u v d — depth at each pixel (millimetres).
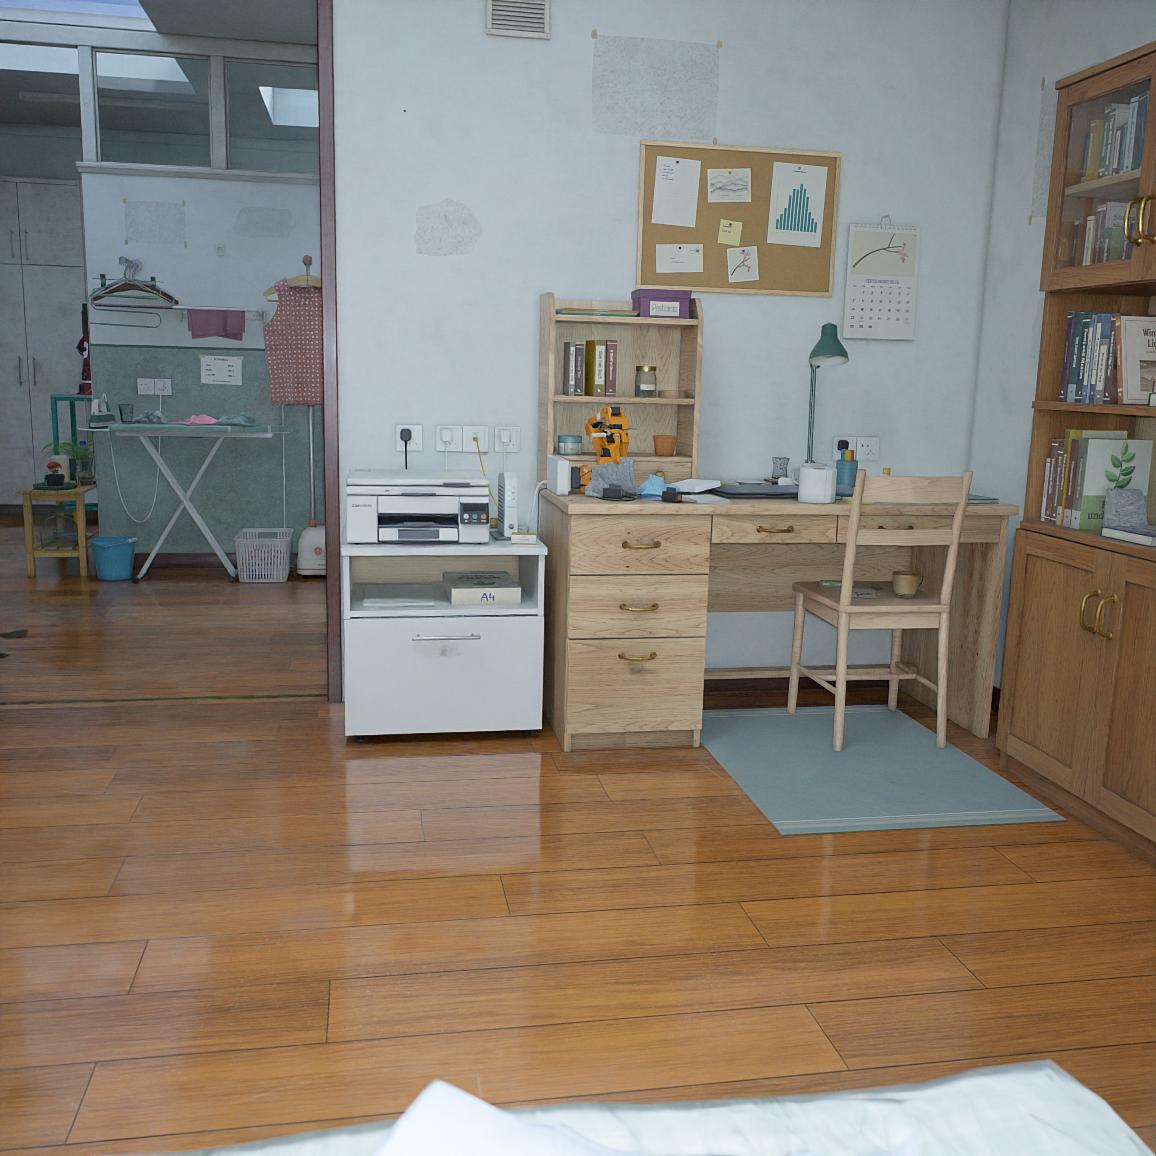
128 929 2258
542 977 2120
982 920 2389
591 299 3730
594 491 3371
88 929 2254
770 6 3662
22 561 6280
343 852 2640
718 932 2308
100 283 5884
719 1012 2018
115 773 3105
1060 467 3069
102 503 6086
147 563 5878
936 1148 788
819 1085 1818
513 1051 1887
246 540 5775
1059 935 2332
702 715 3757
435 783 3093
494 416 3743
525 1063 1855
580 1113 816
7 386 7889
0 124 8047
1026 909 2444
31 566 5830
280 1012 1983
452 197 3591
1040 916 2413
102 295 5663
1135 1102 1796
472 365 3699
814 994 2085
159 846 2647
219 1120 1696
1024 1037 1966
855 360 3936
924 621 3441
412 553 3291
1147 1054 1925
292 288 5748
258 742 3389
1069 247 3037
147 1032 1914
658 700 3377
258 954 2175
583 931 2298
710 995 2073
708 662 4043
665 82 3645
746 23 3658
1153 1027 2007
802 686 4115
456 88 3533
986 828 2881
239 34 5726
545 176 3631
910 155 3837
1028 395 3710
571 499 3299
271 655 4401
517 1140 665
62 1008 1978
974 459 4044
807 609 3670
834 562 4008
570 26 3561
